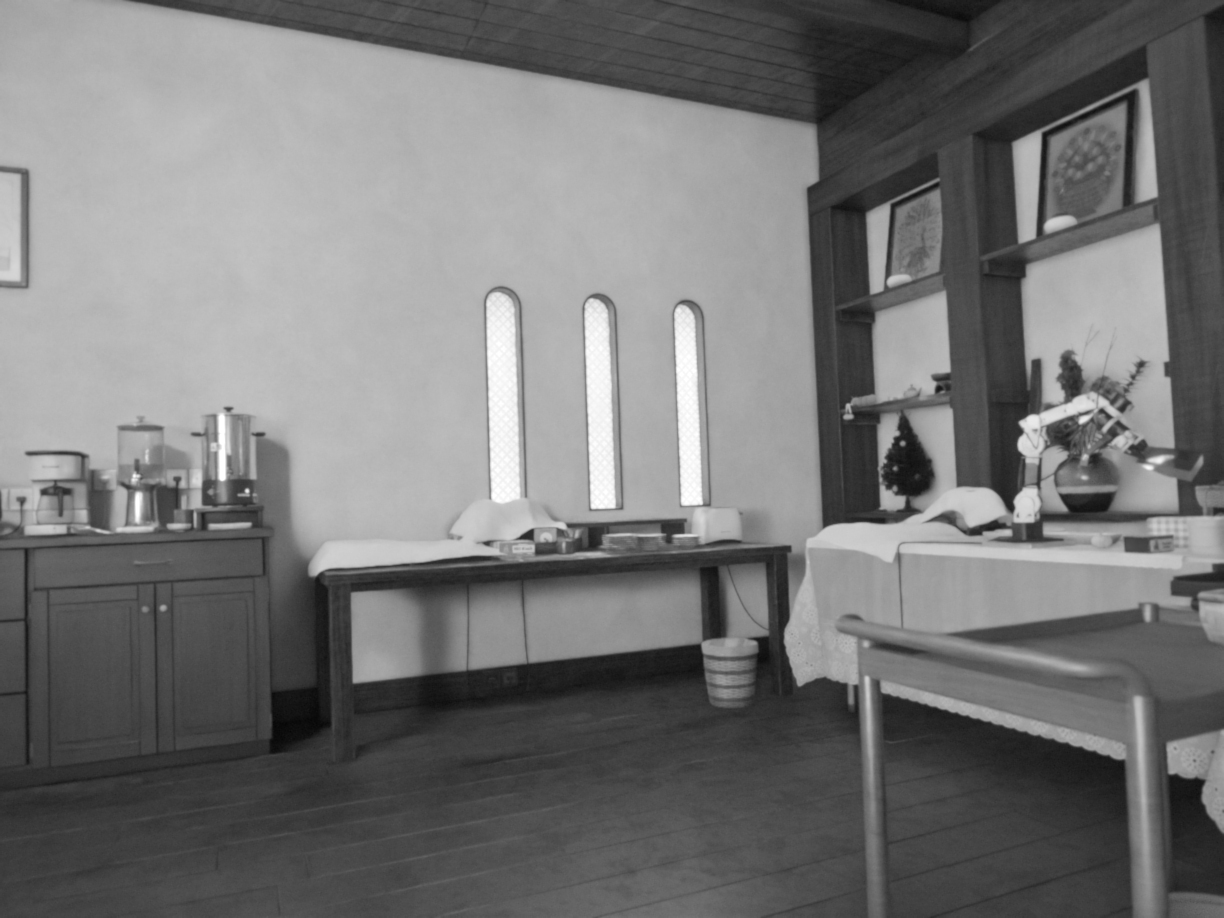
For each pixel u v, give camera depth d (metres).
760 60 4.313
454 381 4.107
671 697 3.944
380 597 3.911
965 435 3.954
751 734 3.288
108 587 2.998
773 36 4.089
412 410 4.018
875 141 4.618
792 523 4.860
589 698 3.981
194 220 3.679
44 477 3.115
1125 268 3.504
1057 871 2.022
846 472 4.787
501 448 4.263
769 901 1.929
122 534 3.035
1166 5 3.055
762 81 4.535
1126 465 3.514
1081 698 0.849
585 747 3.192
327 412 3.861
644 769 2.908
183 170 3.671
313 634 3.784
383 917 1.915
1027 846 2.170
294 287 3.832
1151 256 3.402
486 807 2.594
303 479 3.803
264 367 3.762
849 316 4.817
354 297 3.937
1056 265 3.803
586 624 4.315
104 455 3.492
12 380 3.375
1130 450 2.587
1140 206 3.172
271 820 2.539
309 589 3.788
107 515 3.485
